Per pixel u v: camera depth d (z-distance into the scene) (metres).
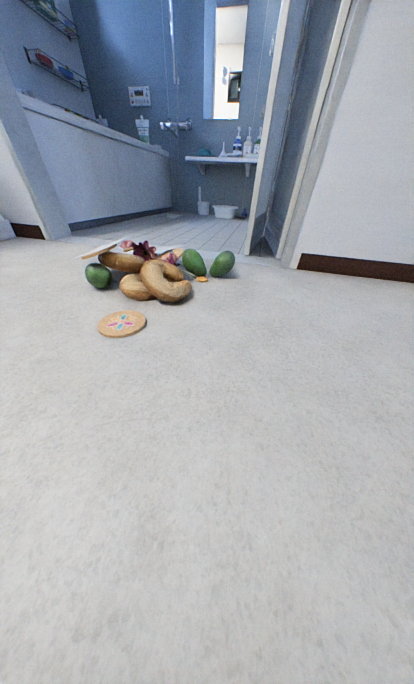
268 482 0.191
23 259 0.679
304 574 0.146
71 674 0.112
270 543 0.158
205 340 0.364
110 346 0.339
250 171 1.829
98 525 0.162
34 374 0.283
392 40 0.406
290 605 0.135
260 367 0.315
